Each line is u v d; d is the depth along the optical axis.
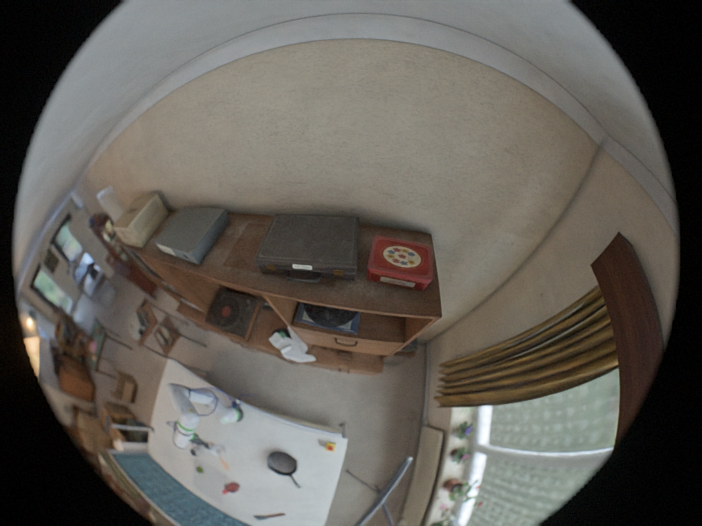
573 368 0.230
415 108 0.418
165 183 0.744
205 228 0.667
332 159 0.594
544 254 0.618
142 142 0.517
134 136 0.476
